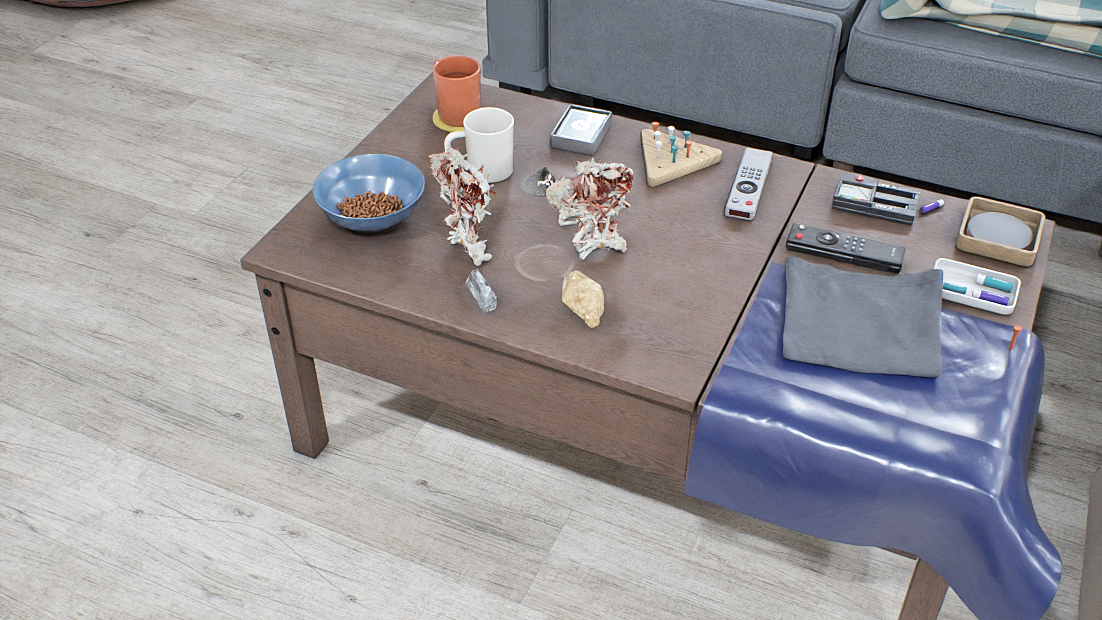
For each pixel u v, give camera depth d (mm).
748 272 1743
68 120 2857
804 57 2428
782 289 1713
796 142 2567
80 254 2473
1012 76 2270
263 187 2651
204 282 2406
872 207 1831
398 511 1966
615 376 1582
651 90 2633
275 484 2010
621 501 1982
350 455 2058
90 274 2425
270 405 2148
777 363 1599
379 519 1954
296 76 3010
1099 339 2279
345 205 1836
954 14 2282
